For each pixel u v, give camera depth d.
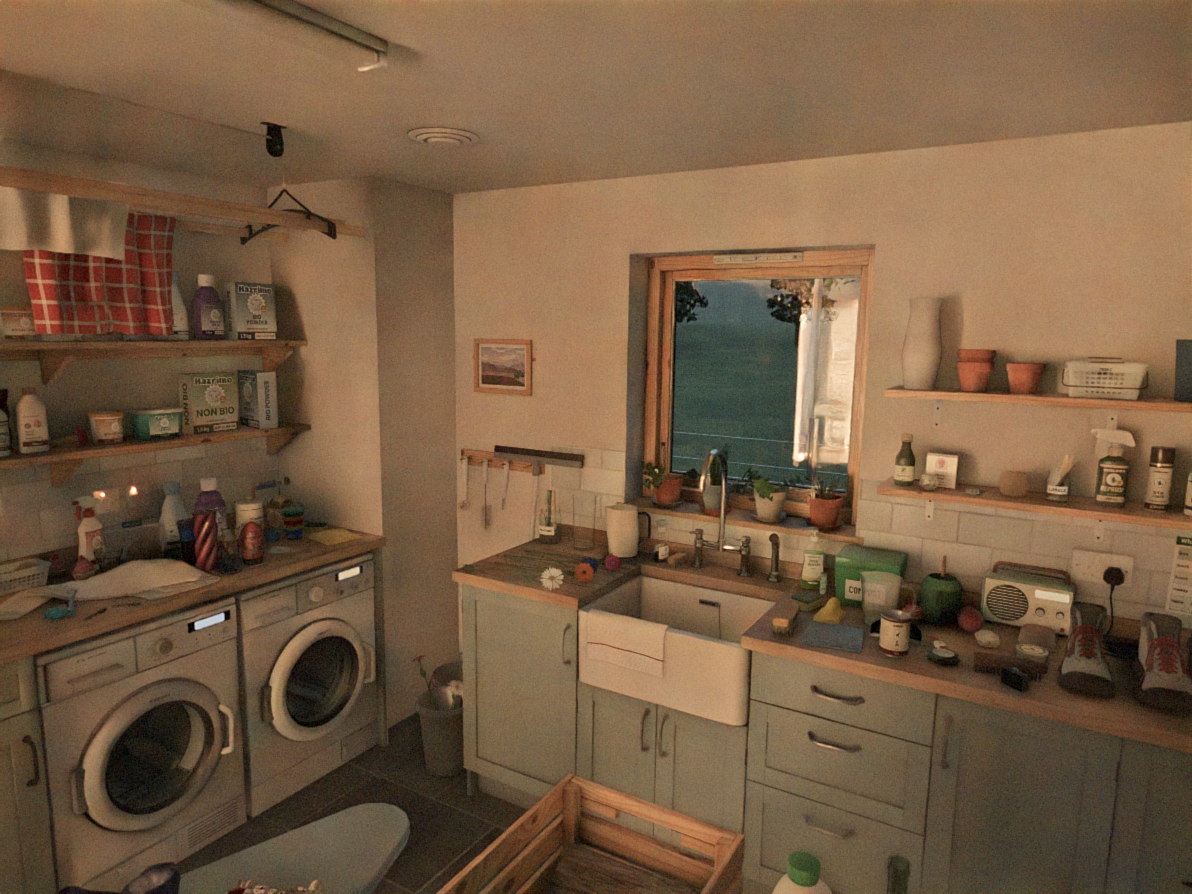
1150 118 2.052
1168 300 2.146
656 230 2.899
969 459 2.450
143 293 2.138
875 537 2.629
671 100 1.941
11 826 2.117
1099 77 1.730
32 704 2.124
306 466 3.382
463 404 3.483
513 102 1.978
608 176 2.924
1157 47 1.547
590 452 3.170
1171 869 1.817
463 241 3.368
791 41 1.535
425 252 3.255
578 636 2.578
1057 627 2.267
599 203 3.007
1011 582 2.319
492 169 2.827
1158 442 2.197
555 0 1.358
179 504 2.949
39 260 1.907
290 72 1.772
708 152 2.504
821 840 2.251
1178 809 1.794
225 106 2.061
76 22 1.499
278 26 1.367
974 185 2.350
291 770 2.934
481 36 1.532
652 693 2.443
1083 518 2.313
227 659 2.655
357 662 3.119
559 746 2.706
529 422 3.308
